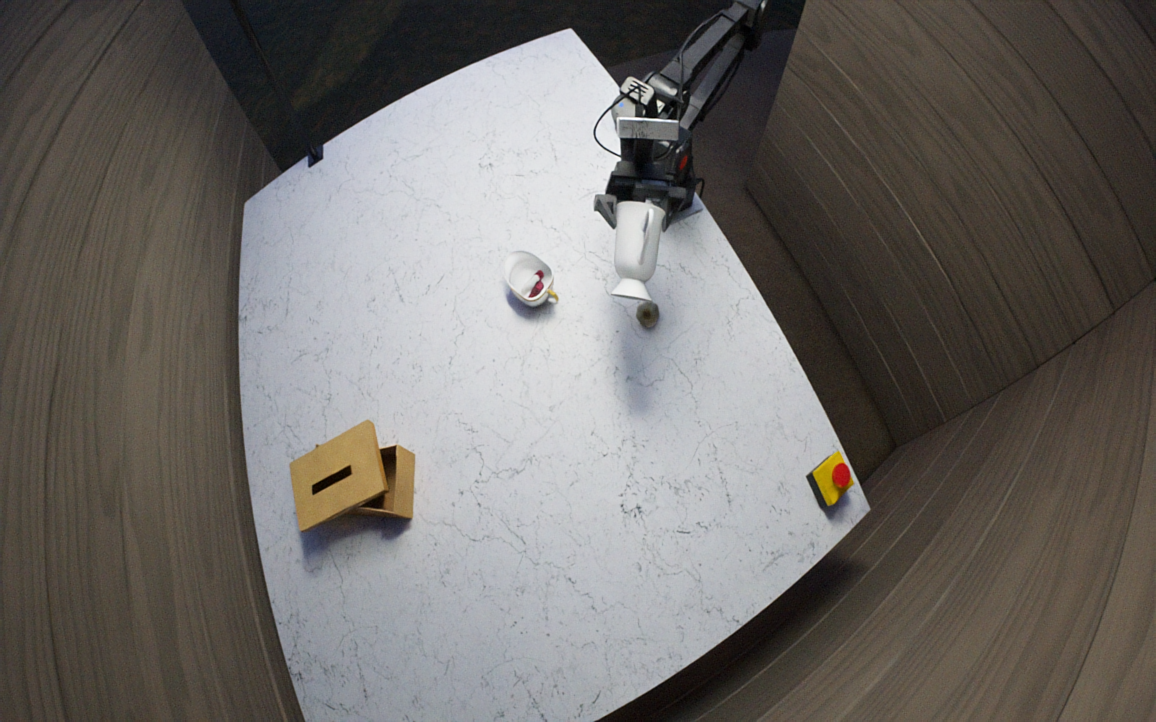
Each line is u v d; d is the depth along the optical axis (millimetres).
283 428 795
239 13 611
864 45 1060
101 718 157
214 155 913
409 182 1026
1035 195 680
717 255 941
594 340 869
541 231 961
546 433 804
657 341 868
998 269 890
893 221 1272
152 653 312
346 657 638
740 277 922
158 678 301
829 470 720
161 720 265
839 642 646
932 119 942
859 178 1355
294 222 999
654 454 790
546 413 817
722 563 719
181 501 524
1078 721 117
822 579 1004
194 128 795
